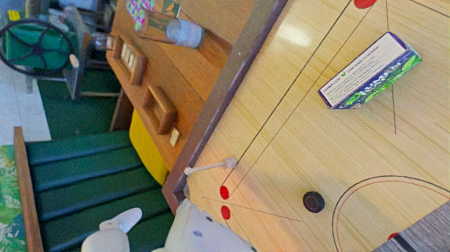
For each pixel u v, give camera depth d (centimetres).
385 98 29.4
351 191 32.7
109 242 14.2
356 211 32.3
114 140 143.3
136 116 128.3
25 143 126.4
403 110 28.2
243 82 45.3
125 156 137.8
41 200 105.9
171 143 72.0
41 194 107.6
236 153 47.5
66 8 139.8
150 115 77.1
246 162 45.7
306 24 36.0
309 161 36.7
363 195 31.6
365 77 24.3
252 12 40.5
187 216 16.5
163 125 70.5
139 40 85.3
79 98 160.8
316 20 34.9
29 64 137.3
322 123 35.0
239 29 52.1
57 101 166.9
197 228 14.9
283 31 38.8
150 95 76.7
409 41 27.5
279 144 40.4
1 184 113.1
